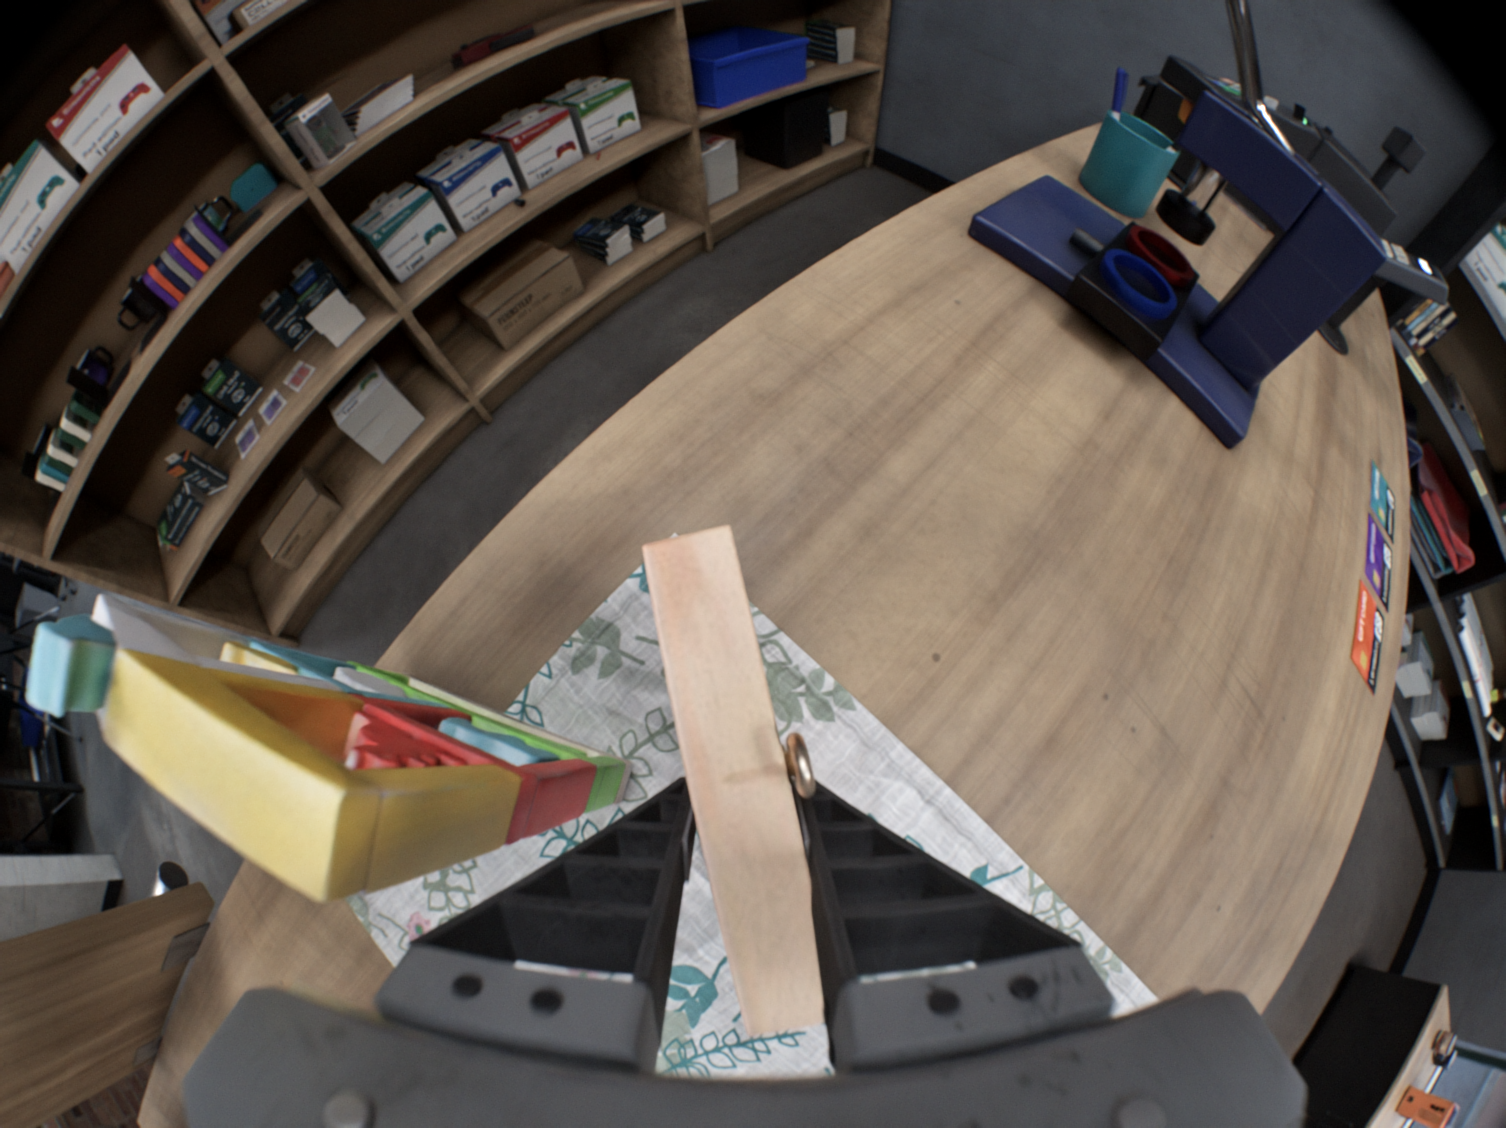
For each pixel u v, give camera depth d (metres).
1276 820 0.208
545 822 0.150
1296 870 0.198
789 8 0.900
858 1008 0.057
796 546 0.259
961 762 0.234
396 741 0.117
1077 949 0.060
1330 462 0.250
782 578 0.257
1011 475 0.260
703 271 1.427
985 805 0.230
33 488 0.390
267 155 0.438
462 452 1.348
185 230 0.379
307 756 0.068
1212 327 0.231
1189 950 0.200
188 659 0.079
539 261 1.154
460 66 0.541
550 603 0.262
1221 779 0.219
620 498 0.271
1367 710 0.210
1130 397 0.267
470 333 1.301
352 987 0.226
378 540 1.316
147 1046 0.188
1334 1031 0.653
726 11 0.834
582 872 0.093
